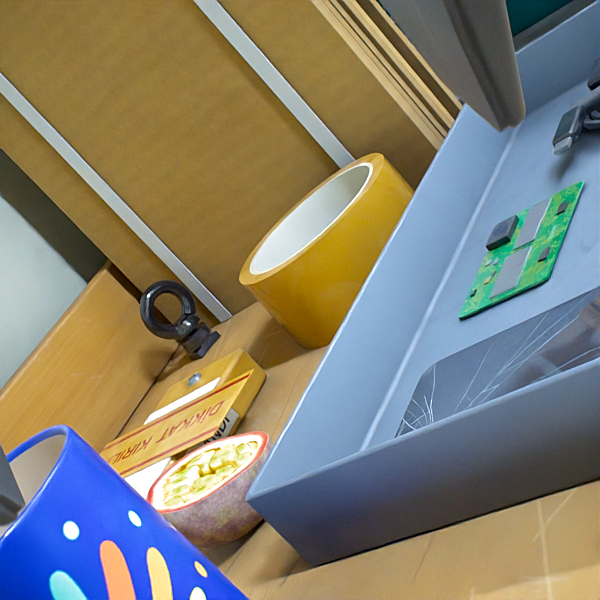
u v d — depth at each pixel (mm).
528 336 398
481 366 406
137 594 311
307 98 607
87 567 304
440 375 424
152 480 511
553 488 324
